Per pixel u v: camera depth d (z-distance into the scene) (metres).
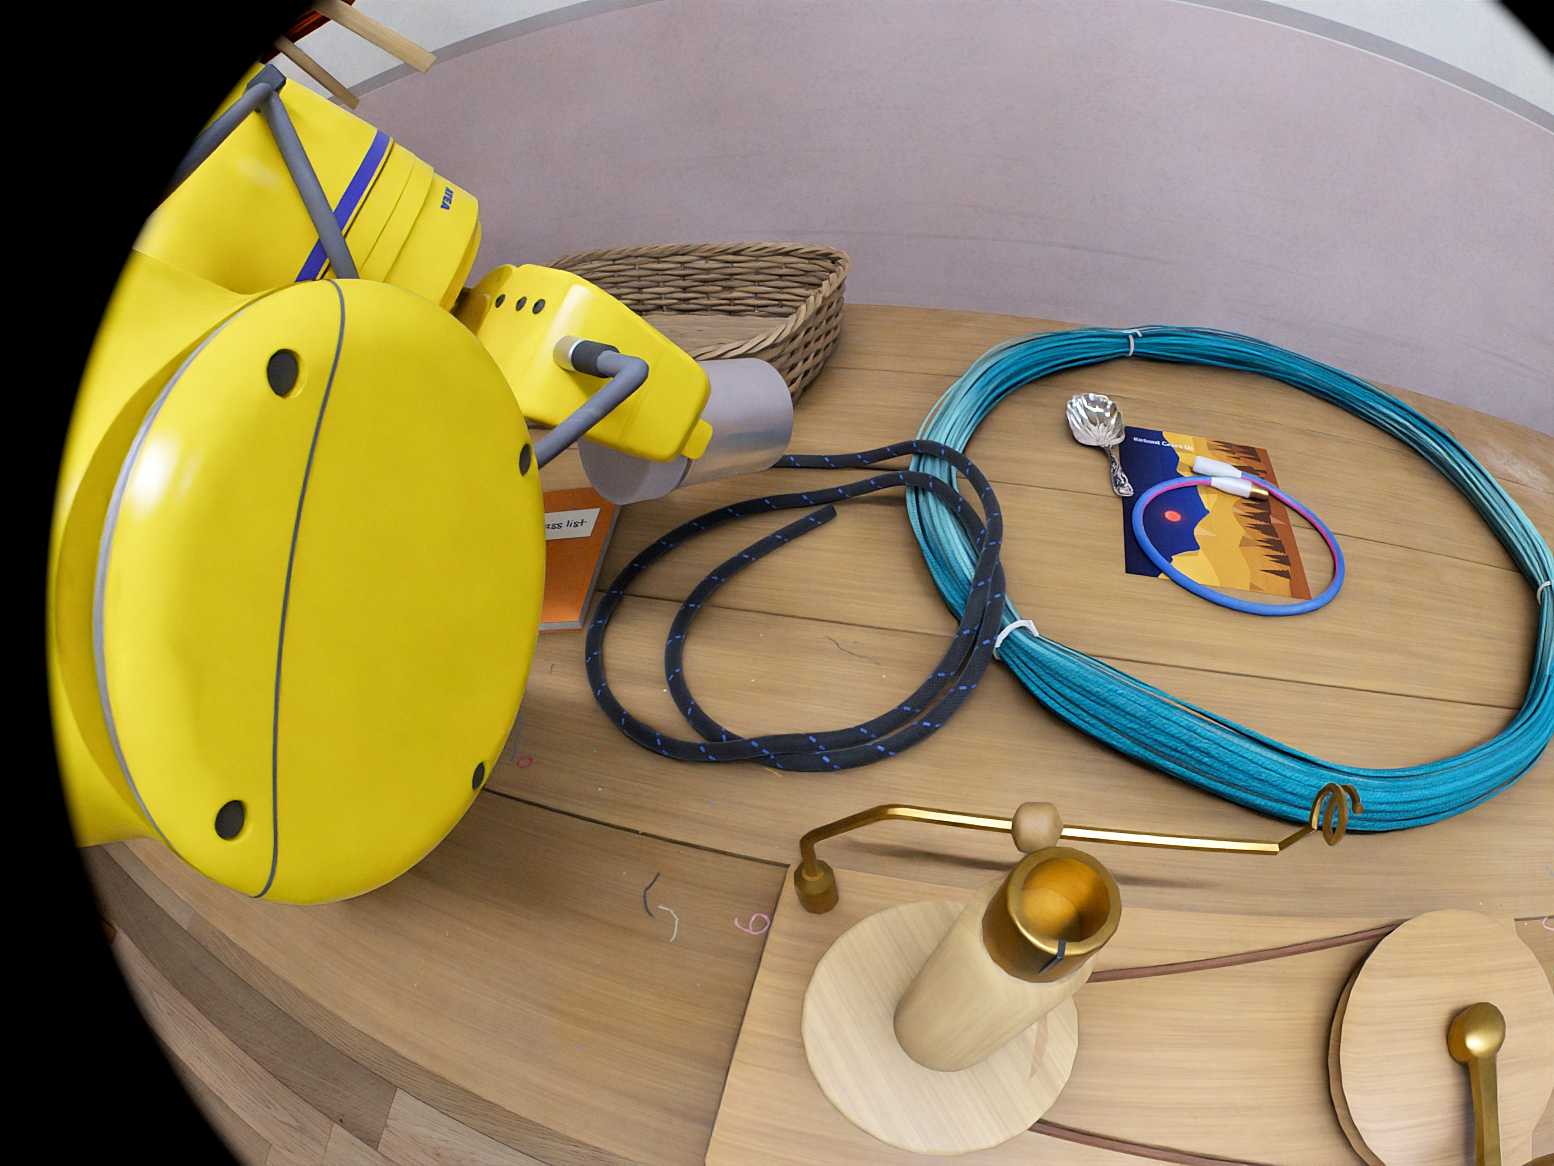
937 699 0.396
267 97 0.120
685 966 0.293
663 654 0.417
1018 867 0.148
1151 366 0.662
